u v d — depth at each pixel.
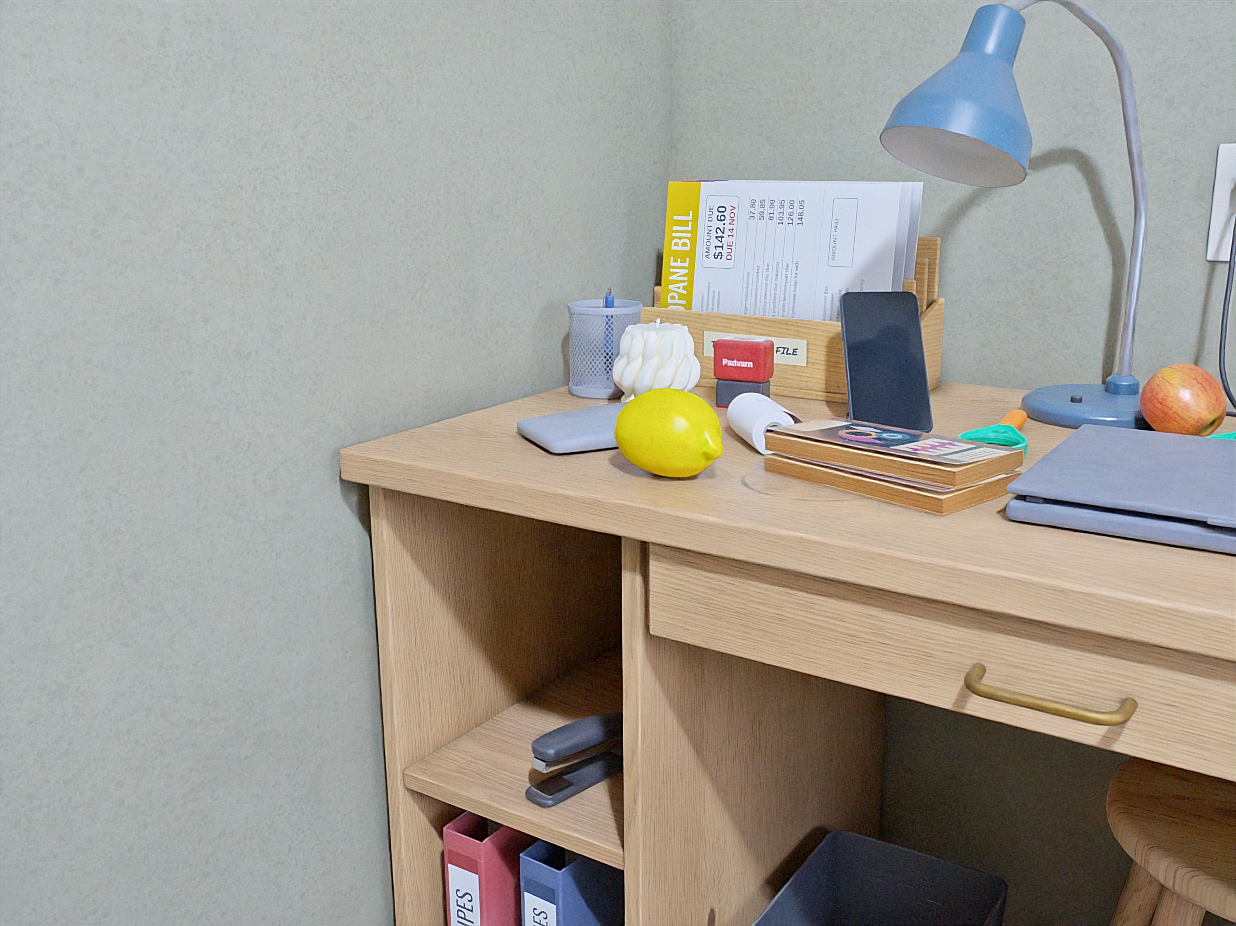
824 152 1.435
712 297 1.383
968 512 0.909
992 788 1.487
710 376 1.371
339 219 1.109
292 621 1.127
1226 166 1.198
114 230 0.925
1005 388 1.356
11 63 0.843
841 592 0.871
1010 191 1.325
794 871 1.347
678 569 0.948
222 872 1.098
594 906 1.204
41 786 0.937
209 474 1.028
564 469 1.039
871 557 0.835
